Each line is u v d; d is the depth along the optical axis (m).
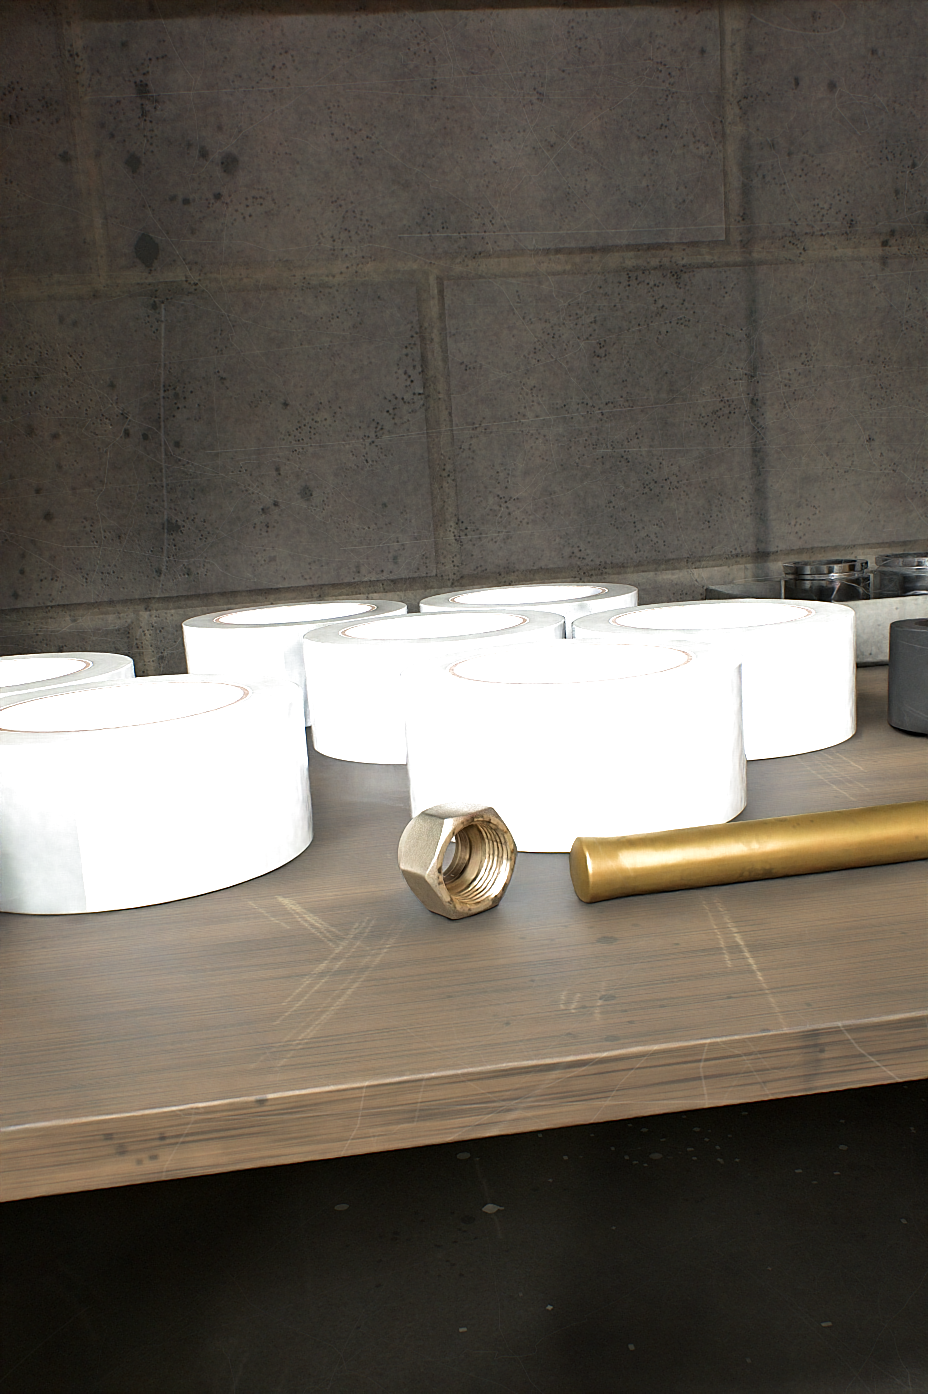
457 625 0.569
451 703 0.368
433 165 0.764
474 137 0.765
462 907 0.312
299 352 0.773
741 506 0.829
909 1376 0.451
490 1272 0.525
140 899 0.338
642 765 0.358
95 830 0.332
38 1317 0.516
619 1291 0.508
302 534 0.793
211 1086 0.234
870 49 0.788
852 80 0.790
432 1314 0.501
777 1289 0.502
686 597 0.835
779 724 0.455
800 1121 0.627
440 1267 0.531
